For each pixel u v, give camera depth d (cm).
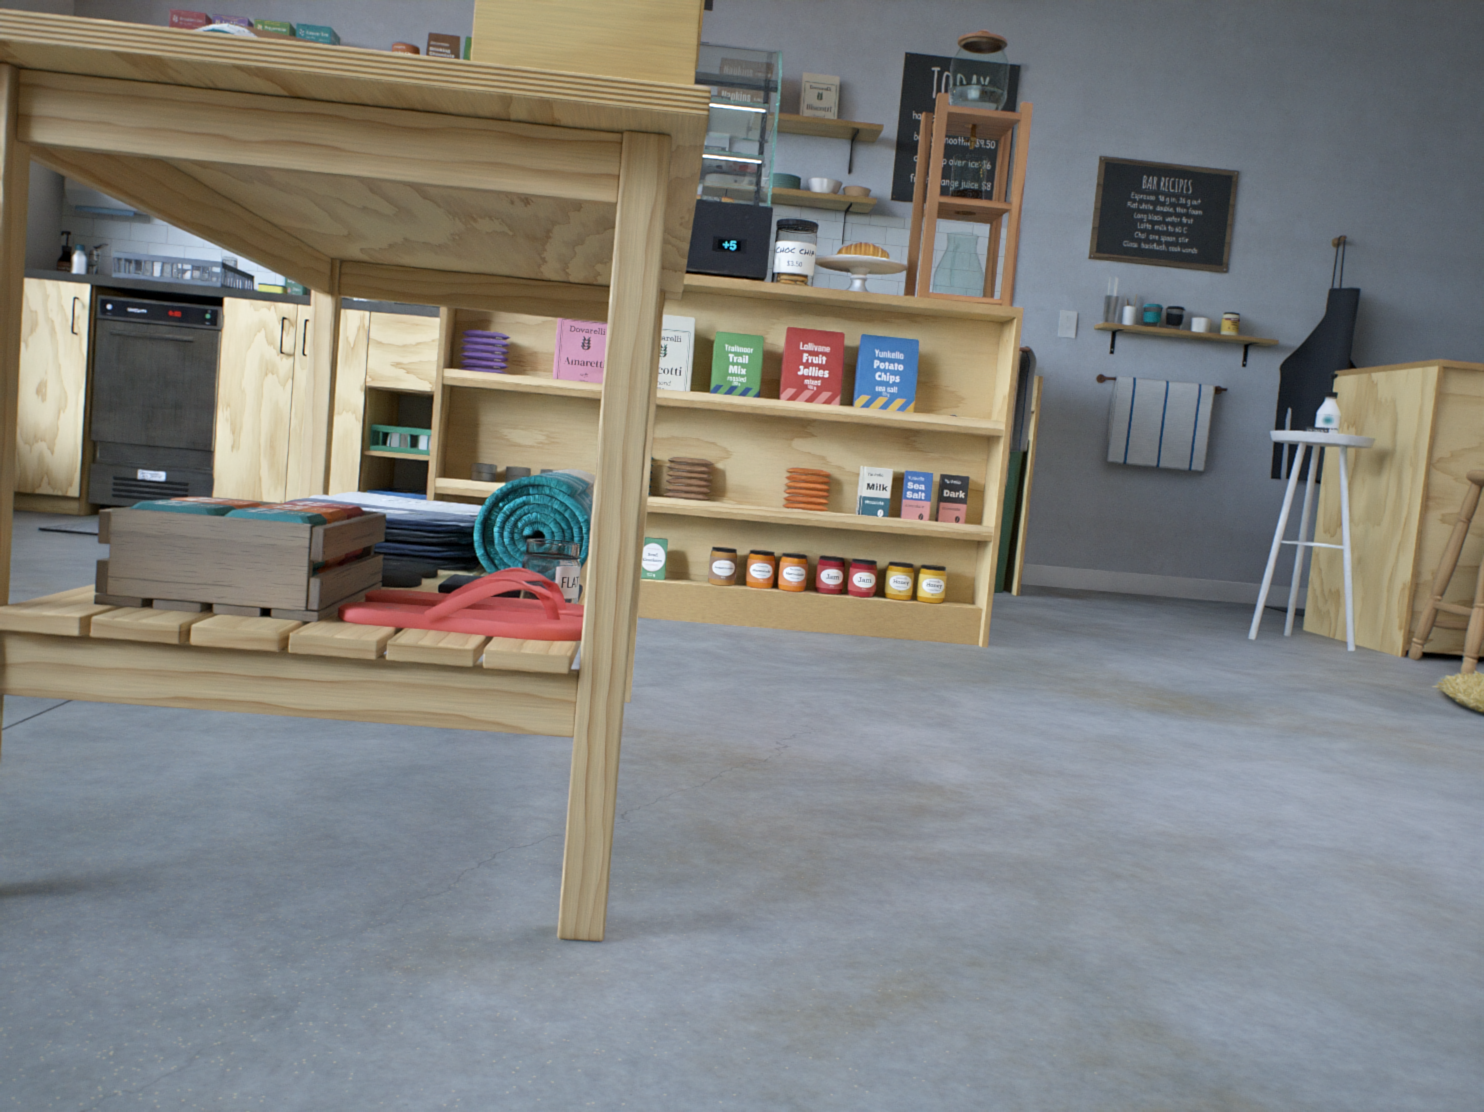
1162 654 369.3
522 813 156.1
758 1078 94.8
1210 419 571.7
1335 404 431.8
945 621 351.0
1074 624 428.6
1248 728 260.8
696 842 150.9
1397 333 581.6
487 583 127.8
